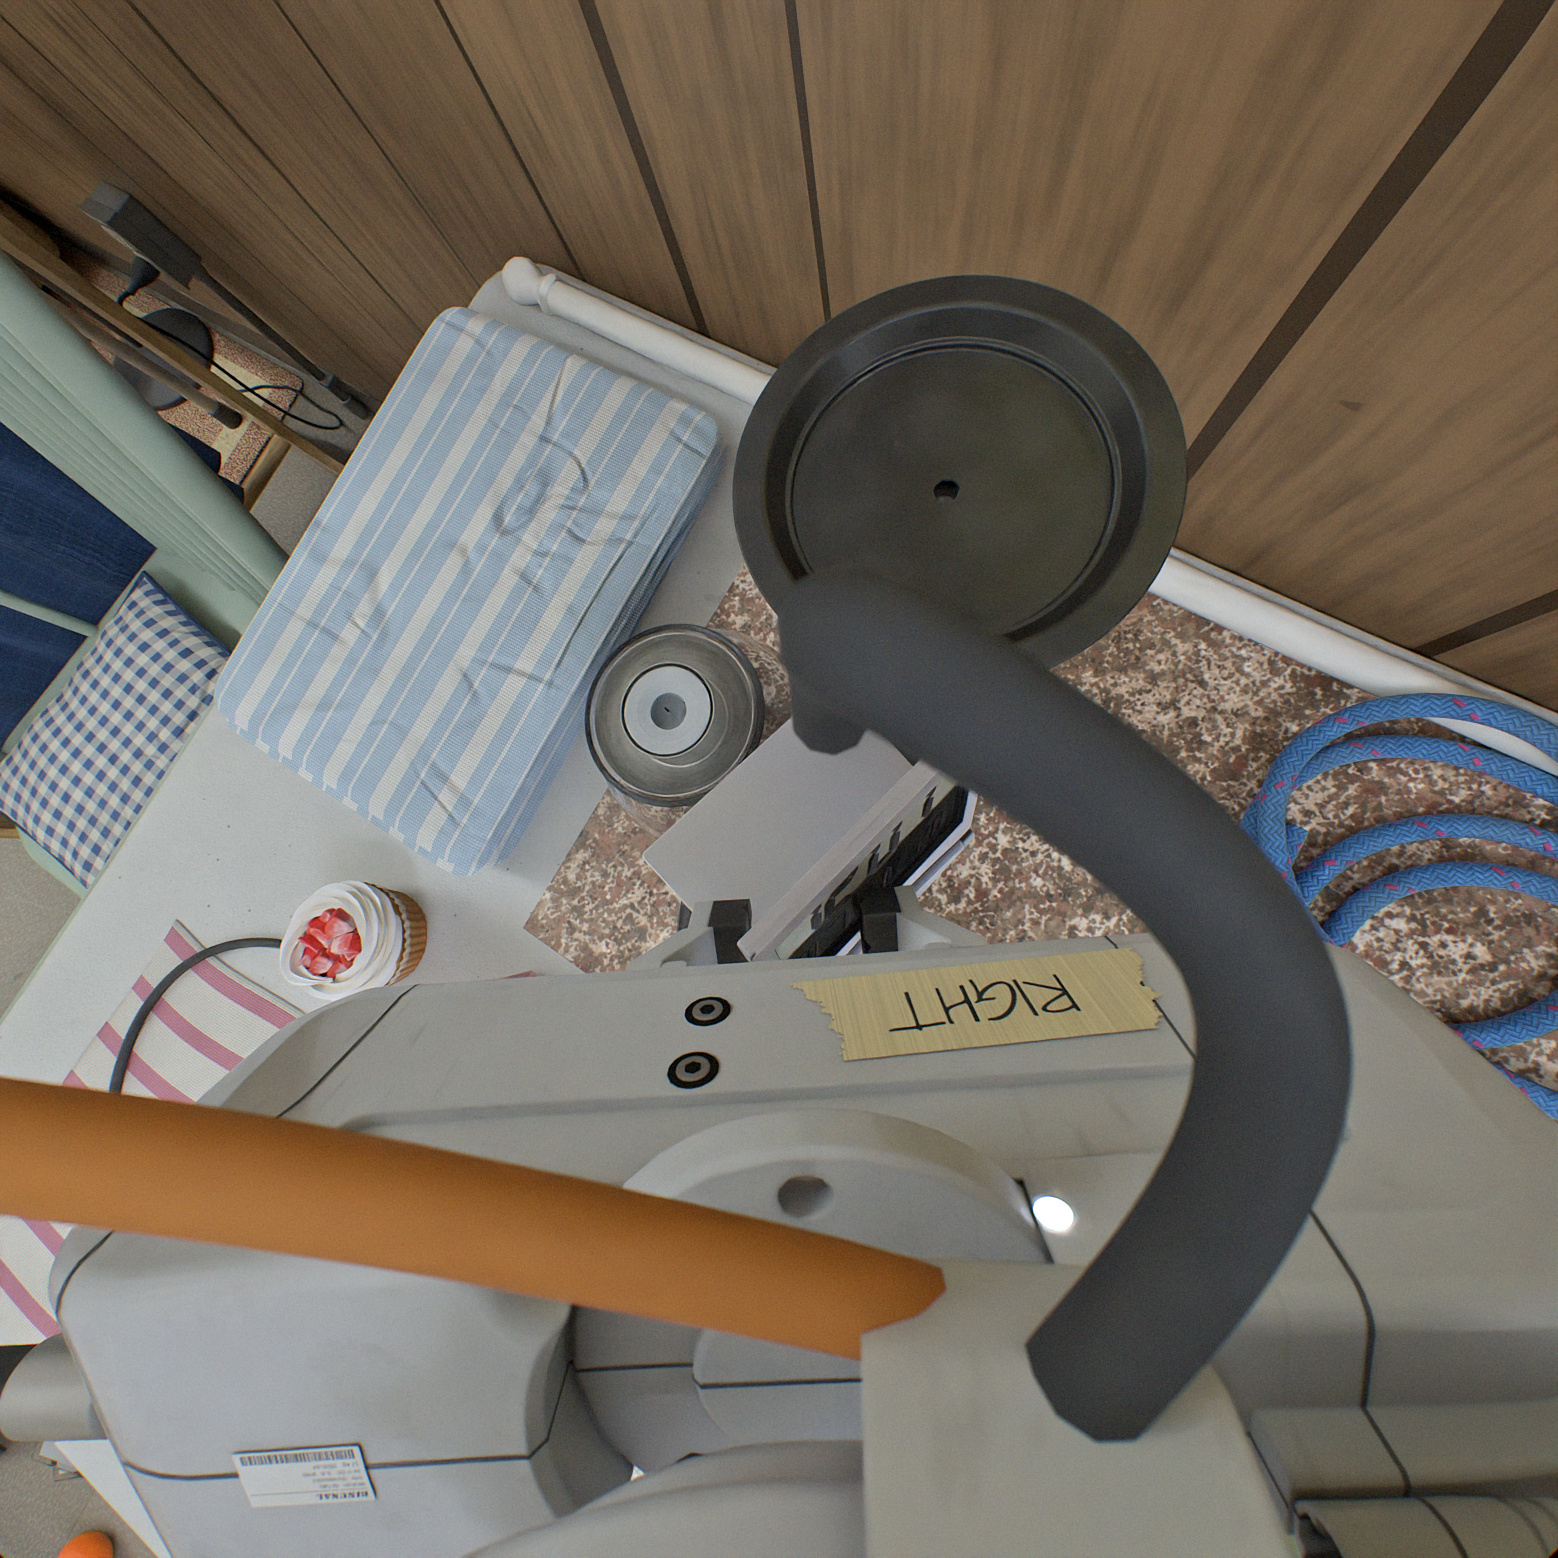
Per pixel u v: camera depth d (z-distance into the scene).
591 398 0.416
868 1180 0.081
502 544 0.412
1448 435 0.265
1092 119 0.233
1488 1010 0.334
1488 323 0.226
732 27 0.273
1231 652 0.374
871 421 0.187
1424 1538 0.065
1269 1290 0.076
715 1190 0.082
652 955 0.165
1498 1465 0.071
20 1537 1.190
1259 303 0.257
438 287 0.658
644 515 0.399
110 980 0.459
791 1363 0.085
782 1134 0.083
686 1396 0.091
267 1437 0.082
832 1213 0.082
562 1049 0.123
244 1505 0.085
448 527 0.420
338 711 0.413
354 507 0.432
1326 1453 0.073
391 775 0.402
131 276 1.021
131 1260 0.082
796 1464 0.053
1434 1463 0.072
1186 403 0.313
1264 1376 0.076
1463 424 0.259
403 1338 0.078
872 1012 0.124
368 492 0.432
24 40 0.672
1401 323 0.239
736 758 0.316
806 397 0.185
